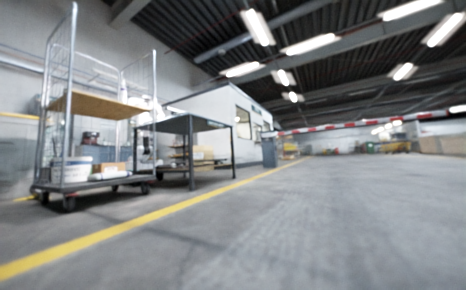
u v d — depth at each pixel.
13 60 3.434
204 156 4.449
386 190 1.253
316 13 5.918
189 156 1.729
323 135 26.193
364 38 6.839
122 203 1.332
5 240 0.752
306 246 0.561
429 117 2.771
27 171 1.913
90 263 0.536
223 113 4.764
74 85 4.304
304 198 1.164
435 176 1.711
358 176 2.009
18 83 3.488
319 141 26.417
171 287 0.414
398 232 0.618
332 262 0.472
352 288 0.379
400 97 15.052
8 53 3.375
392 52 8.594
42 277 0.481
